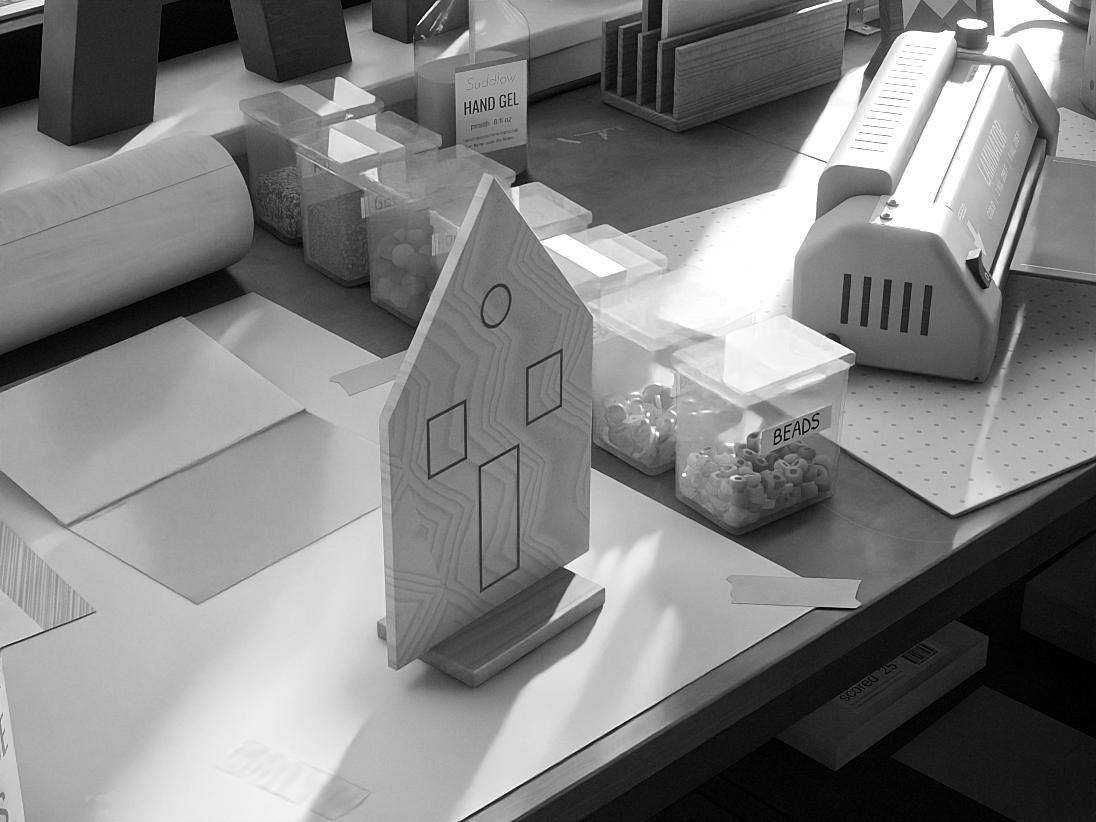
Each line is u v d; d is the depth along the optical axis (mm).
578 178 1454
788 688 993
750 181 1452
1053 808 1783
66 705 943
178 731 928
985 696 1916
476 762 911
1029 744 1857
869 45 1687
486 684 959
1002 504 1095
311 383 1200
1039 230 1282
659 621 1002
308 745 920
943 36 1393
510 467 968
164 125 1412
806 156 1491
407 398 897
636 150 1498
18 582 1025
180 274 1273
